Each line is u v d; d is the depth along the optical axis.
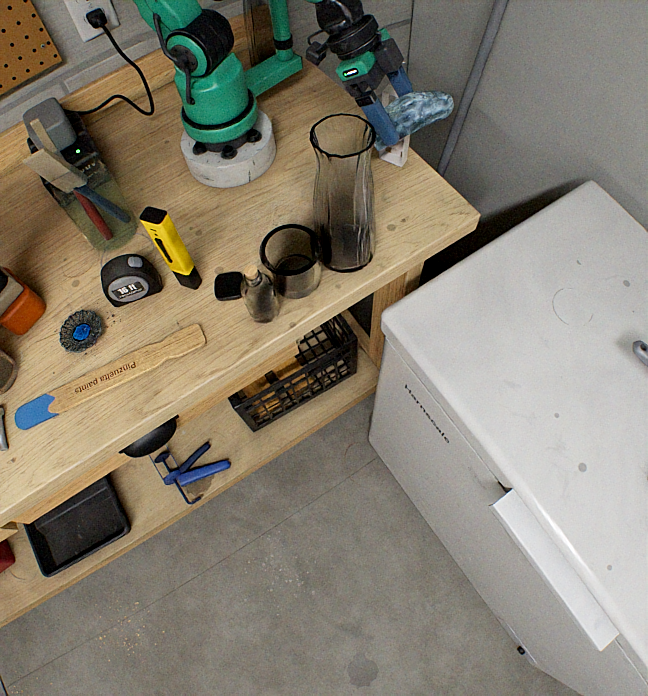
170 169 0.723
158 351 0.590
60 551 1.156
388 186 0.687
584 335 0.633
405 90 0.521
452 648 1.190
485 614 1.221
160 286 0.623
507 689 1.130
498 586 0.955
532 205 1.073
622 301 0.651
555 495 0.550
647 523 0.526
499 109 0.980
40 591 1.115
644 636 0.471
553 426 0.585
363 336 1.372
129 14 0.682
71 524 1.186
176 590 1.284
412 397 0.761
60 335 0.599
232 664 1.197
